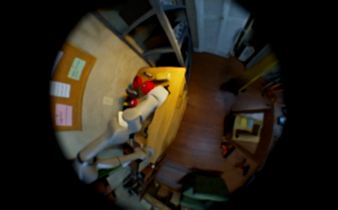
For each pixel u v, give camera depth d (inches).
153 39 13.82
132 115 6.74
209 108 38.81
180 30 14.29
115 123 5.00
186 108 45.23
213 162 22.66
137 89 21.59
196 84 45.90
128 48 15.22
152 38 13.32
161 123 15.77
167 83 17.54
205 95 41.79
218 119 33.97
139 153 10.40
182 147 38.69
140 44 19.04
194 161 30.31
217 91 38.30
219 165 18.45
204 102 41.17
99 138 2.68
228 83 34.44
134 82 20.85
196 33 28.12
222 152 23.00
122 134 4.79
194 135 38.34
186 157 34.39
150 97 11.55
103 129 12.26
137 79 19.46
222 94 36.06
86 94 6.43
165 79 16.54
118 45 10.81
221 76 38.08
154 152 14.35
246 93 23.61
